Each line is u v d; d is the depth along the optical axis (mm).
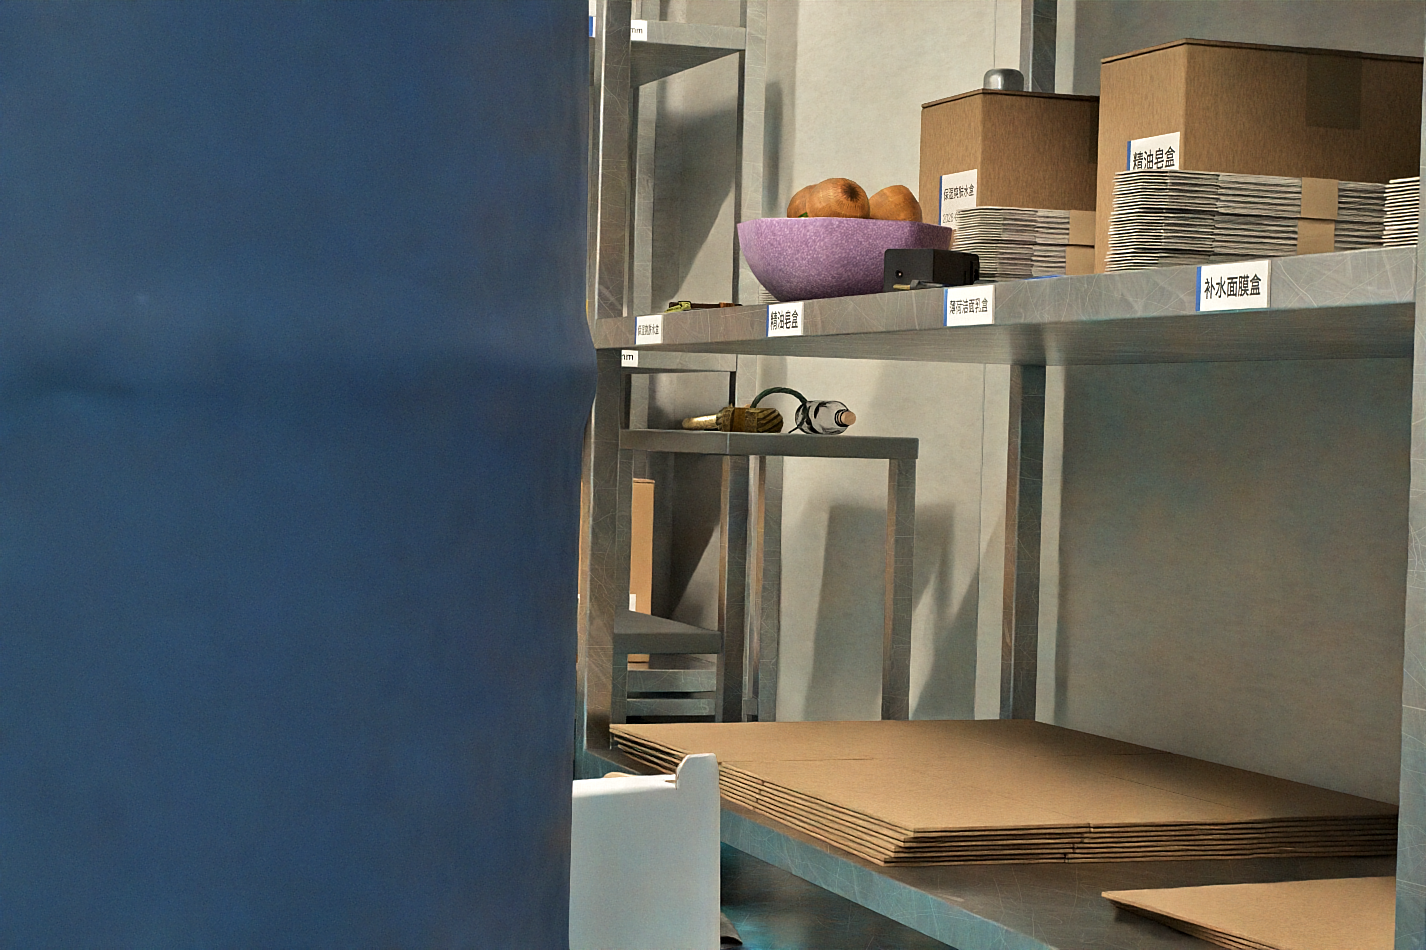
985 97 2434
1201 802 2262
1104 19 2899
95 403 559
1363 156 2144
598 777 2724
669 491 4222
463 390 637
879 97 3473
